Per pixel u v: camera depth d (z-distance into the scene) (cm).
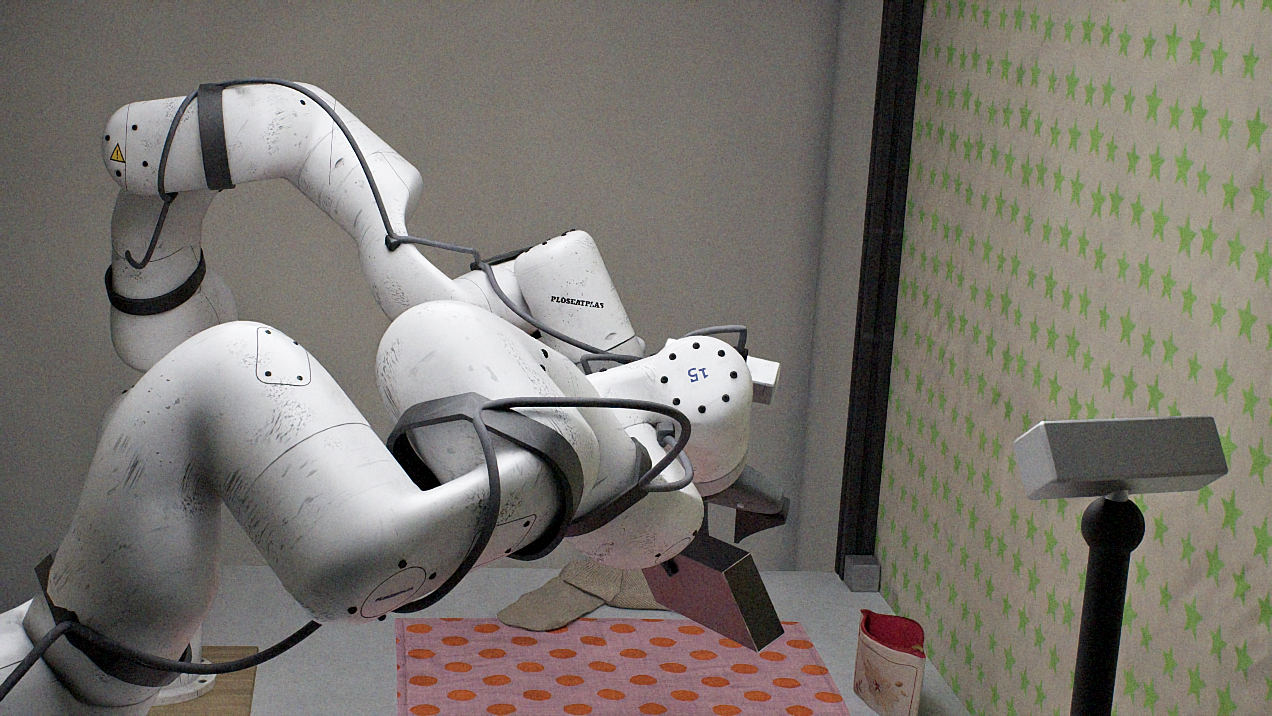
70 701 100.9
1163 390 157.8
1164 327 158.0
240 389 98.4
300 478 96.2
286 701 196.7
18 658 100.0
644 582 233.2
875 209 232.5
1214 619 147.5
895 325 236.0
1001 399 197.0
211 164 167.6
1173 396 155.9
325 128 171.8
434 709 196.6
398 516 95.7
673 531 126.0
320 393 99.4
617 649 215.6
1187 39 155.0
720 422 130.1
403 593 98.4
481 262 167.2
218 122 167.1
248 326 101.2
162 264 182.8
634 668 210.0
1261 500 140.4
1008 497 194.1
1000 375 197.5
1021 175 192.8
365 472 96.8
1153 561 158.9
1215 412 148.3
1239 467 144.0
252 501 97.2
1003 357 196.7
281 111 168.0
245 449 97.4
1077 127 178.1
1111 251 169.4
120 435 97.4
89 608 98.5
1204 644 149.1
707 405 130.0
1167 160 158.2
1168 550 156.1
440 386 103.9
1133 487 84.3
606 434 118.7
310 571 95.1
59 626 98.6
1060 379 180.8
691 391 130.4
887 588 236.5
